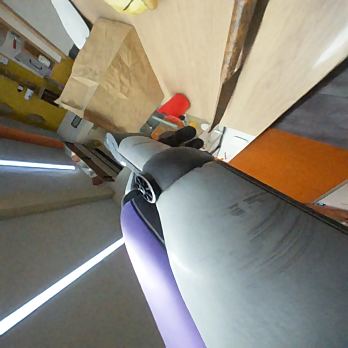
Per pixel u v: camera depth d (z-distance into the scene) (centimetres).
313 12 12.2
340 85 68.7
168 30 21.7
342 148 109.9
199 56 23.4
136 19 22.9
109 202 219.1
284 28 14.2
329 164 112.6
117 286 109.4
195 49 22.5
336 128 94.6
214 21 17.0
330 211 90.5
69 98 32.6
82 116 30.3
